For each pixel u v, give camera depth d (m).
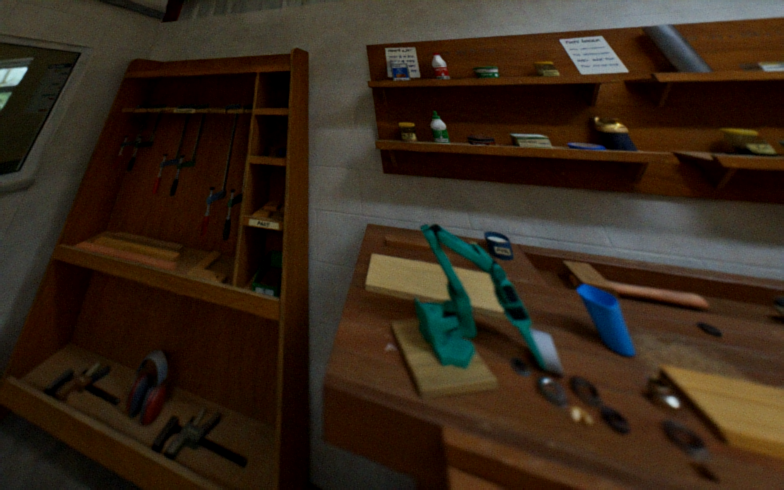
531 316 0.626
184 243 1.266
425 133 1.191
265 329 1.018
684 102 0.983
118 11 1.910
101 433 0.845
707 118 0.943
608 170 0.953
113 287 1.262
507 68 1.224
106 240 1.278
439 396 0.461
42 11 1.490
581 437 0.406
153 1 2.214
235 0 2.355
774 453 0.383
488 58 1.272
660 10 1.173
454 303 0.573
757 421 0.410
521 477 0.371
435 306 0.576
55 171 1.412
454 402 0.453
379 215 1.106
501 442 0.401
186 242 1.265
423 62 1.359
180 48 2.000
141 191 1.473
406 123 1.165
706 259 0.804
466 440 0.404
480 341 0.564
